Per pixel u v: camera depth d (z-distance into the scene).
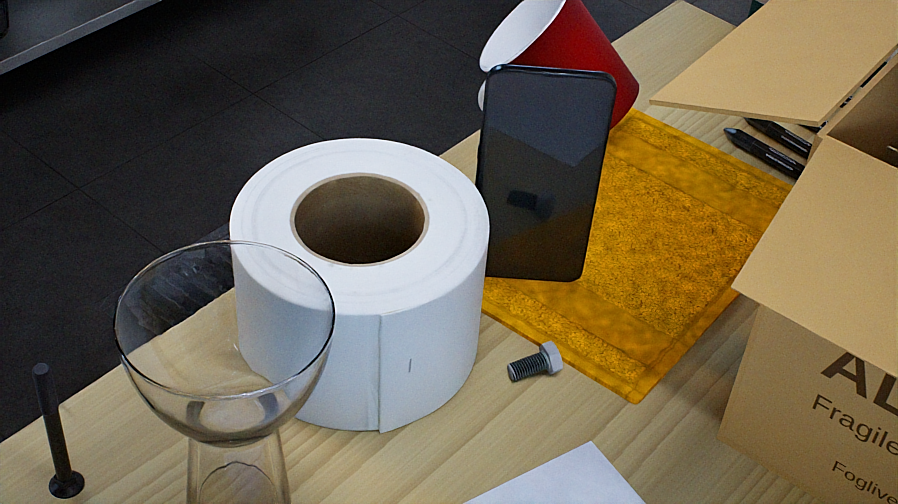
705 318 0.873
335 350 0.734
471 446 0.783
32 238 2.114
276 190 0.779
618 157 0.995
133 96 2.412
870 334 0.600
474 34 2.646
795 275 0.619
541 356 0.822
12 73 2.437
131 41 2.541
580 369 0.832
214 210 2.196
